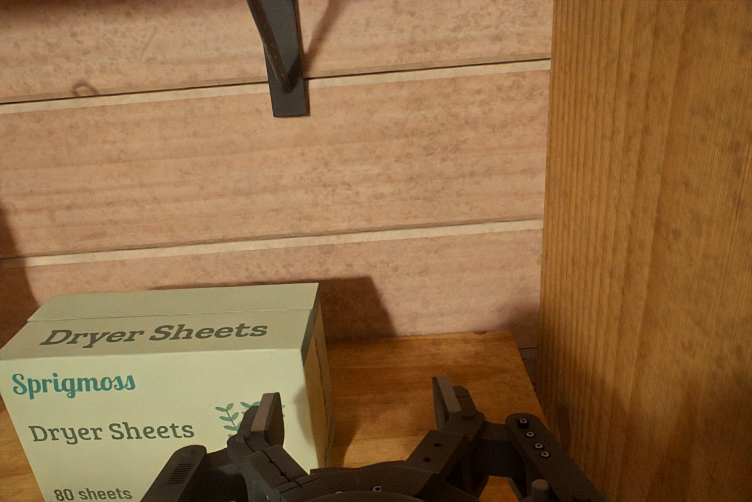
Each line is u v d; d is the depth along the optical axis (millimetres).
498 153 446
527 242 476
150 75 421
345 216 466
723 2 208
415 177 454
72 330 341
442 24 408
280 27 400
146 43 413
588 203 360
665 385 275
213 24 408
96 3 402
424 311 502
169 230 471
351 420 418
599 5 320
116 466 347
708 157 225
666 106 255
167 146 443
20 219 466
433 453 189
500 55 417
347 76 429
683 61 238
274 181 454
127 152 444
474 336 498
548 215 449
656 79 262
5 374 322
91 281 489
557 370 456
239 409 325
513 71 422
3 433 435
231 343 317
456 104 431
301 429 329
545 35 412
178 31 409
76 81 423
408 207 464
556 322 449
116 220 467
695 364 246
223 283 490
